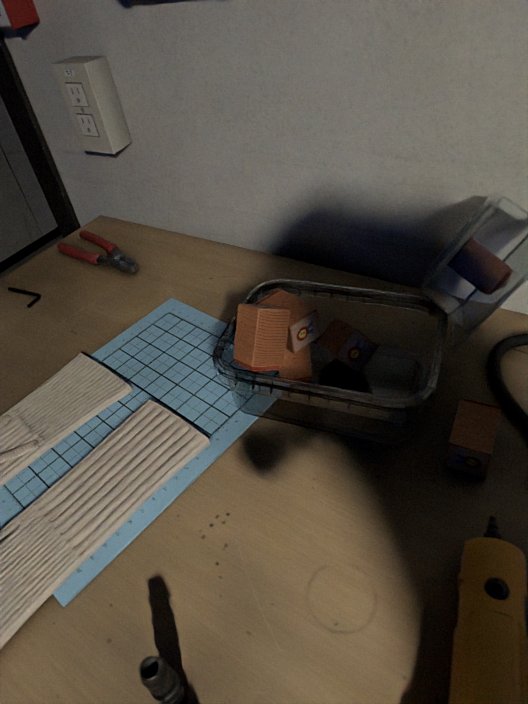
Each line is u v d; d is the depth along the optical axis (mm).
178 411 490
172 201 765
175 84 625
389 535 370
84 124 704
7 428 495
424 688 297
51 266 749
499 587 295
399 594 338
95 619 355
